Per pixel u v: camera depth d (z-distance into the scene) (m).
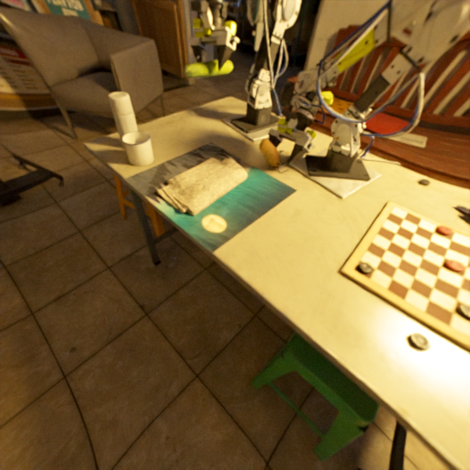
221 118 1.120
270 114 1.133
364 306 0.524
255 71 0.952
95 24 2.248
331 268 0.586
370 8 2.054
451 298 0.537
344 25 2.177
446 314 0.511
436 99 1.968
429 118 2.027
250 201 0.737
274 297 0.527
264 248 0.617
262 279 0.555
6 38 2.320
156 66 2.292
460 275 0.580
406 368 0.445
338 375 0.696
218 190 0.726
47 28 2.013
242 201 0.735
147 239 1.275
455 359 0.465
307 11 4.127
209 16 0.711
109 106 2.040
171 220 0.680
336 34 2.234
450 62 1.876
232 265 0.577
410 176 0.877
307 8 4.095
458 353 0.473
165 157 0.876
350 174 0.830
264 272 0.568
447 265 0.591
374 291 0.541
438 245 0.641
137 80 2.066
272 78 0.929
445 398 0.425
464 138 1.921
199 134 1.006
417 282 0.559
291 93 0.791
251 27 5.081
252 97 0.989
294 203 0.742
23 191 1.735
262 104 0.994
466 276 0.579
